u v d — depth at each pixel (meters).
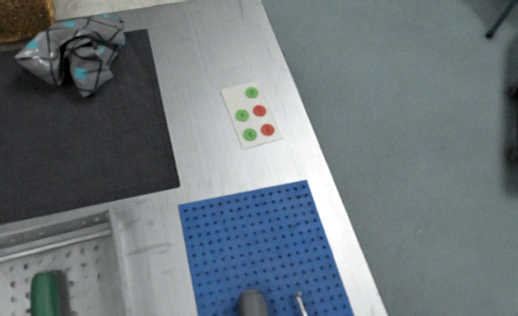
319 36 1.903
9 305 0.490
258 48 0.693
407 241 1.449
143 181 0.573
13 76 0.655
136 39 0.696
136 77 0.658
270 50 0.691
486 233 1.467
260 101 0.640
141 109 0.629
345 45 1.879
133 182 0.572
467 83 1.786
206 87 0.653
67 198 0.559
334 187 0.574
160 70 0.667
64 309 0.489
